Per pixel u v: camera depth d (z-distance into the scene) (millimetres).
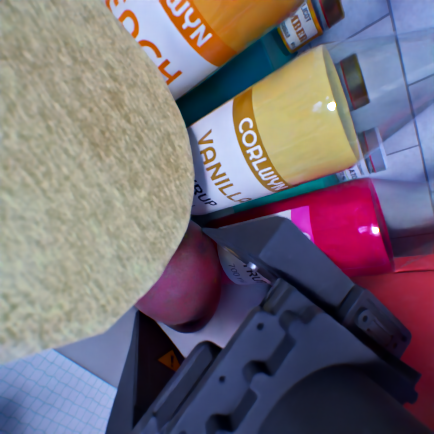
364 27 251
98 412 147
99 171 79
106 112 86
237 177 158
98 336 156
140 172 92
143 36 128
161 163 101
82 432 138
